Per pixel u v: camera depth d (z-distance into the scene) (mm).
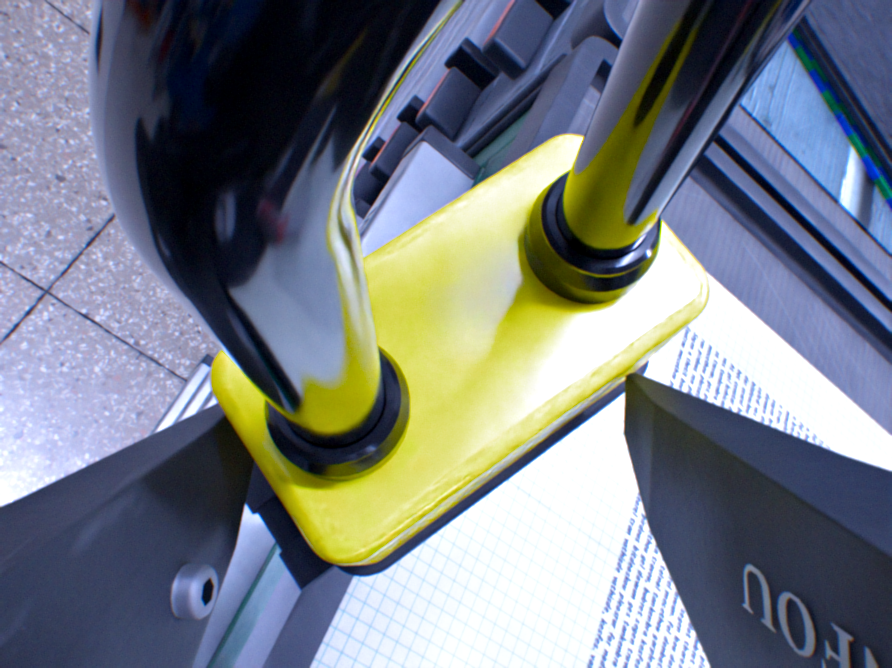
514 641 246
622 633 270
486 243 92
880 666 56
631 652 269
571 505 274
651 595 282
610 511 283
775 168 413
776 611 70
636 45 55
